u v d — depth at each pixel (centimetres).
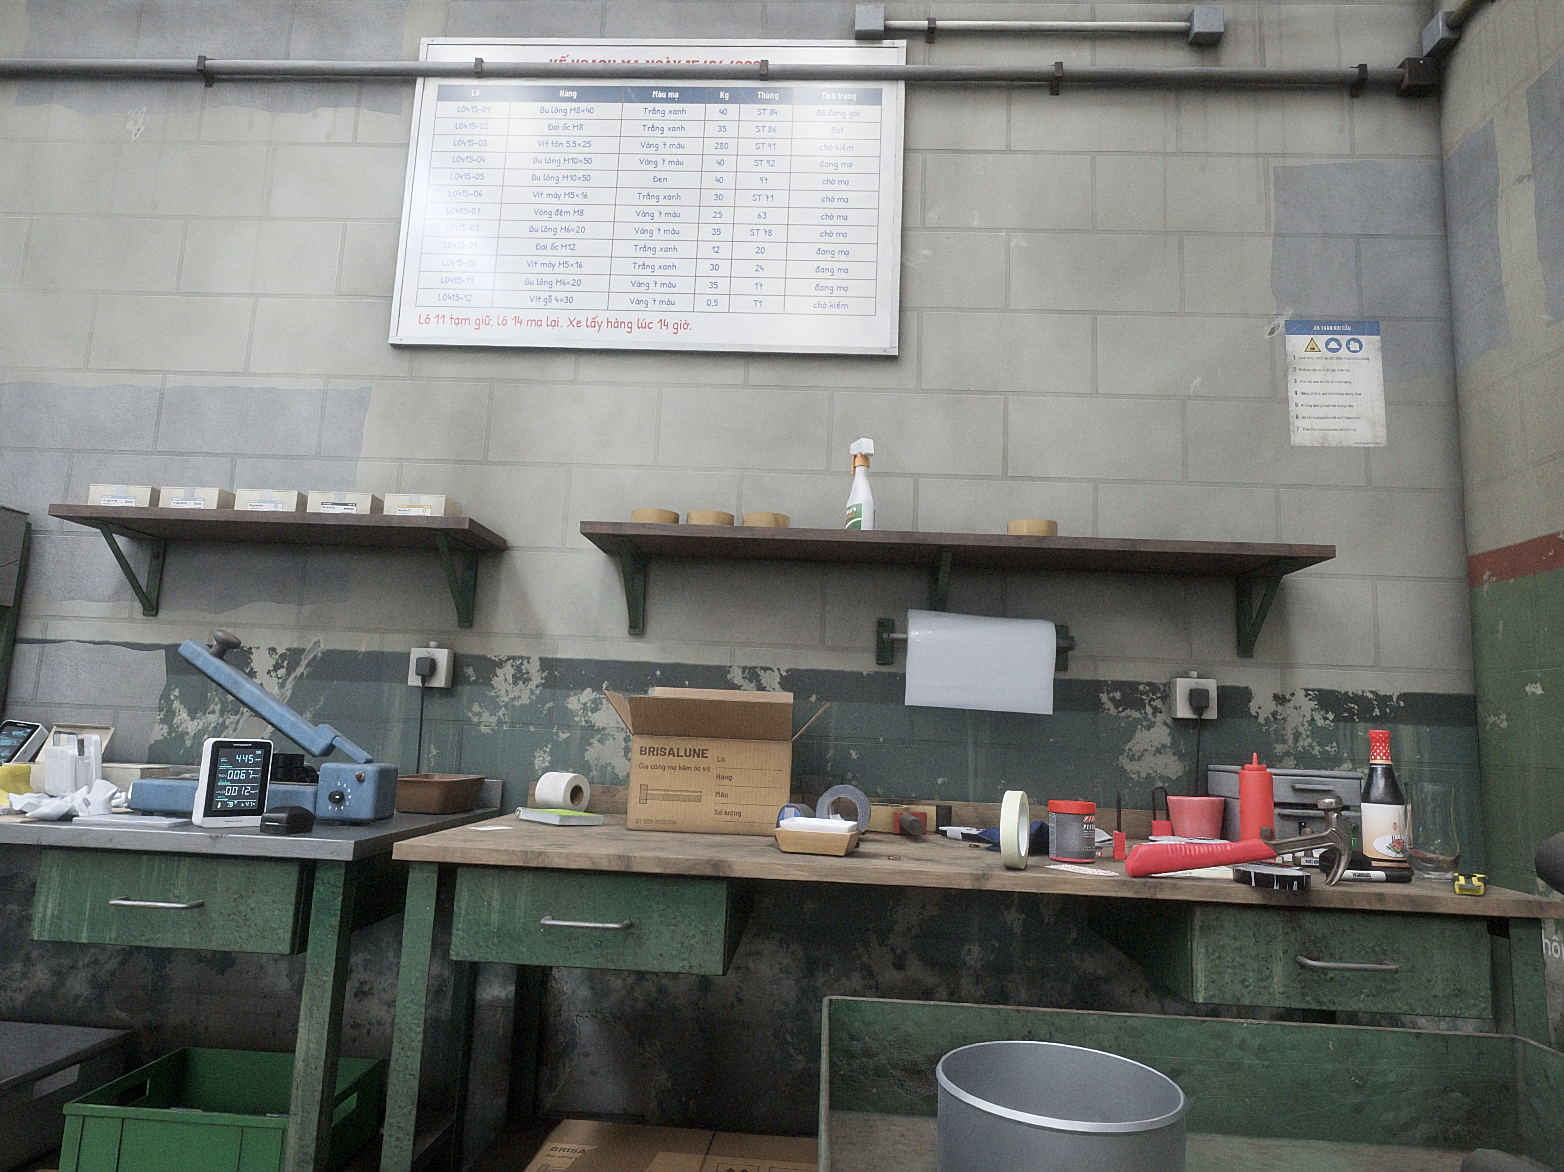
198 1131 161.2
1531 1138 47.8
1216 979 141.6
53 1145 177.0
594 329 230.0
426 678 216.5
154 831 149.9
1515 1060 48.7
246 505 211.6
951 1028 50.2
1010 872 144.4
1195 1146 47.8
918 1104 49.7
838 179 232.8
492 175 237.2
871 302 227.8
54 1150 178.7
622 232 233.4
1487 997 139.6
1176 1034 49.6
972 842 185.3
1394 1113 48.6
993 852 169.9
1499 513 204.1
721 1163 175.8
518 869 148.8
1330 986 140.8
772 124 235.8
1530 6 200.2
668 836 172.9
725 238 231.9
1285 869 146.0
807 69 235.2
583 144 237.3
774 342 227.5
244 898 149.9
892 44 237.2
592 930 146.8
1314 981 141.0
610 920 146.9
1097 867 155.0
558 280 232.3
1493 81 210.9
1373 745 175.7
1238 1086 49.1
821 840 154.1
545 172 236.7
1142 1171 36.7
